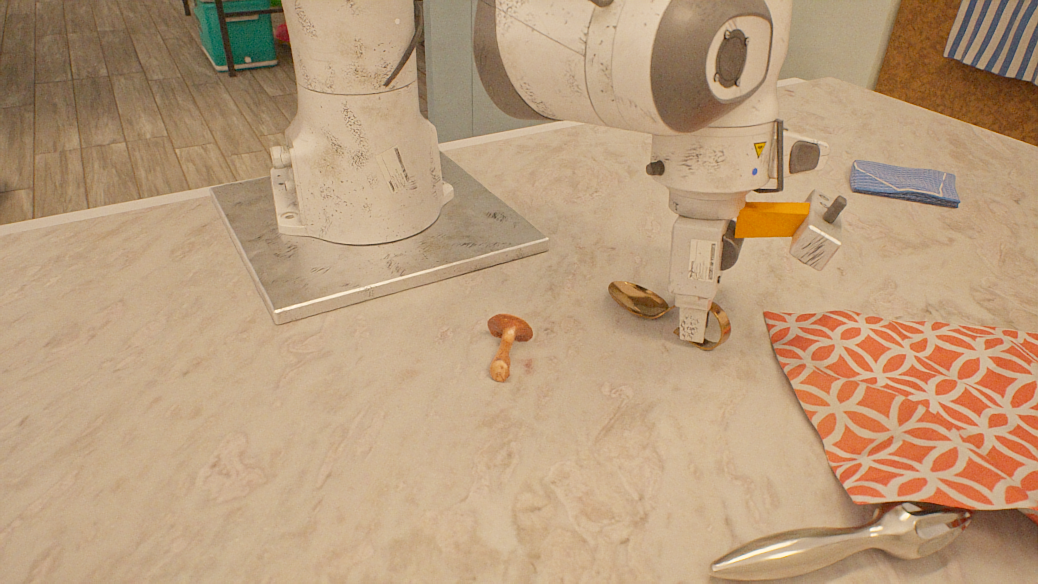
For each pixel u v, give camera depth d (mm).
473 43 474
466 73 1806
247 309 628
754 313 643
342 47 608
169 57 3659
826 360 575
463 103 1842
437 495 463
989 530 451
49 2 4584
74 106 3040
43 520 439
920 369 576
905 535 412
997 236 776
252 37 3449
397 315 626
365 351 584
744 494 470
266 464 481
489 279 679
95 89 3225
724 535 443
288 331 603
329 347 587
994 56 1587
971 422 527
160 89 3248
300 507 452
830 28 1985
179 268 681
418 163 703
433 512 451
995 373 569
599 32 412
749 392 554
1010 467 493
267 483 467
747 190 509
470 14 1736
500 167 894
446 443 501
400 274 653
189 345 584
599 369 572
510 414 527
